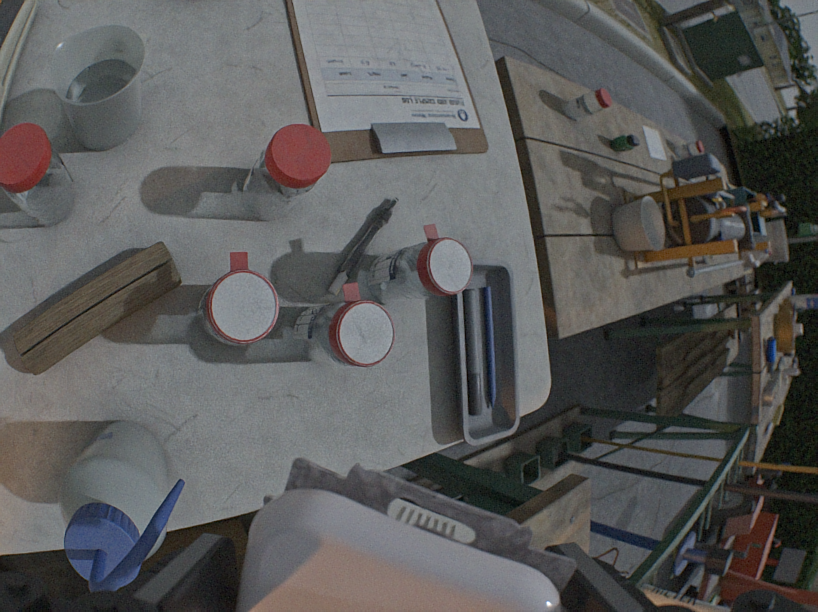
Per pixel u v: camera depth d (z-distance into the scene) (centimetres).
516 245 51.0
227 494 32.1
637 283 94.5
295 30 35.9
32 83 22.1
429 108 44.4
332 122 38.1
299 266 36.6
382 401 40.5
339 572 6.4
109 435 22.8
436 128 44.3
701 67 309.5
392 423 41.0
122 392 28.1
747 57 263.5
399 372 41.6
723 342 221.3
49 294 24.8
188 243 31.4
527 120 75.0
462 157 47.1
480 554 6.5
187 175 31.3
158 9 28.2
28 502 22.0
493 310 47.9
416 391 42.6
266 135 35.0
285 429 35.3
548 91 80.0
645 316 212.2
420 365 42.9
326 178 38.2
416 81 43.6
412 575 6.1
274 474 34.5
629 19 230.0
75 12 23.2
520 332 50.8
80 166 26.0
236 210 33.7
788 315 137.6
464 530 9.5
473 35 49.8
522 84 75.4
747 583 212.3
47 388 24.4
